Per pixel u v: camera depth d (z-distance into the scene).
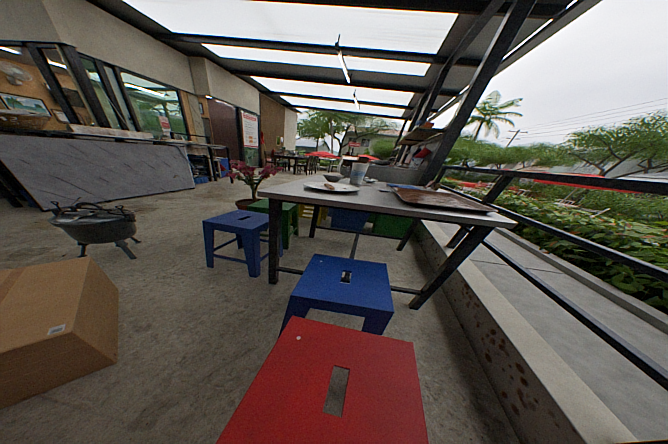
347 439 0.257
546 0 1.747
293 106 7.305
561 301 0.576
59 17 2.304
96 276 0.728
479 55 2.690
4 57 4.124
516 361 0.595
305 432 0.259
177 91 3.975
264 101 6.166
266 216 1.080
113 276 0.977
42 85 4.712
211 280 1.016
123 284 0.931
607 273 1.446
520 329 0.684
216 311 0.831
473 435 0.522
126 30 2.976
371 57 2.982
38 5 2.198
